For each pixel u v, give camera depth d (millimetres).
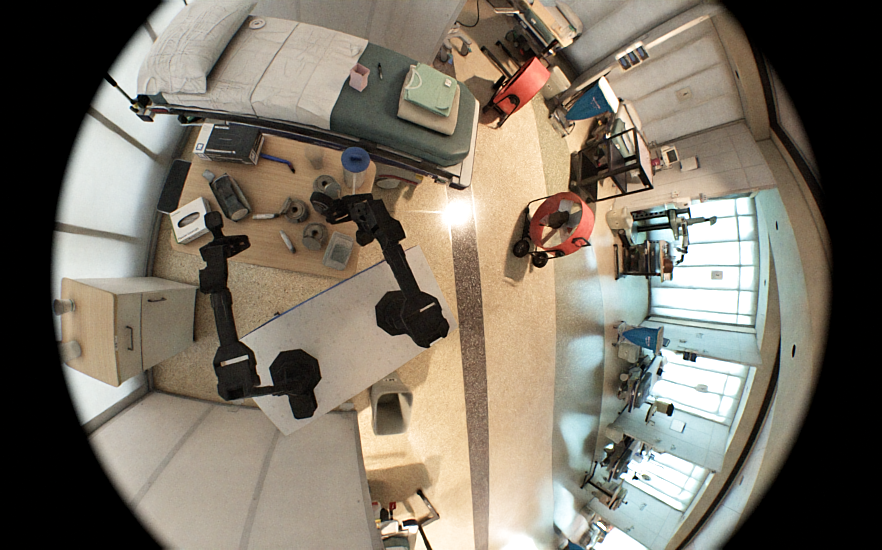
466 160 1271
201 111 611
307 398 693
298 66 703
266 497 594
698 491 2354
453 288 1931
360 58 835
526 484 2596
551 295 2567
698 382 3180
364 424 1572
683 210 2557
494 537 2391
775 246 1340
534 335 2436
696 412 3085
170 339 752
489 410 2159
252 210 617
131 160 518
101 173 346
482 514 2216
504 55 2279
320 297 771
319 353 766
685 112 2301
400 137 965
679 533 1964
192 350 1006
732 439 1834
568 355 2806
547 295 2529
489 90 2132
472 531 2156
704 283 3367
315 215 720
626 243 3606
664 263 2731
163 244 905
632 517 3196
